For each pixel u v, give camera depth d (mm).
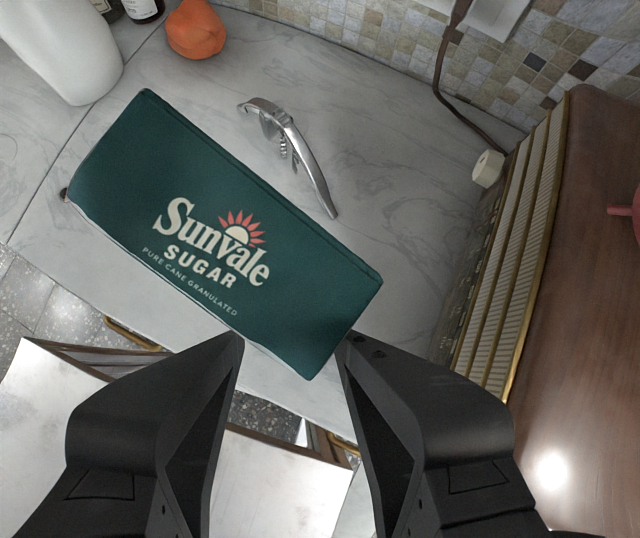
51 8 345
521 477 65
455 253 447
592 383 211
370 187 460
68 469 61
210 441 103
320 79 491
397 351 108
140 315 406
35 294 1262
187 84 477
